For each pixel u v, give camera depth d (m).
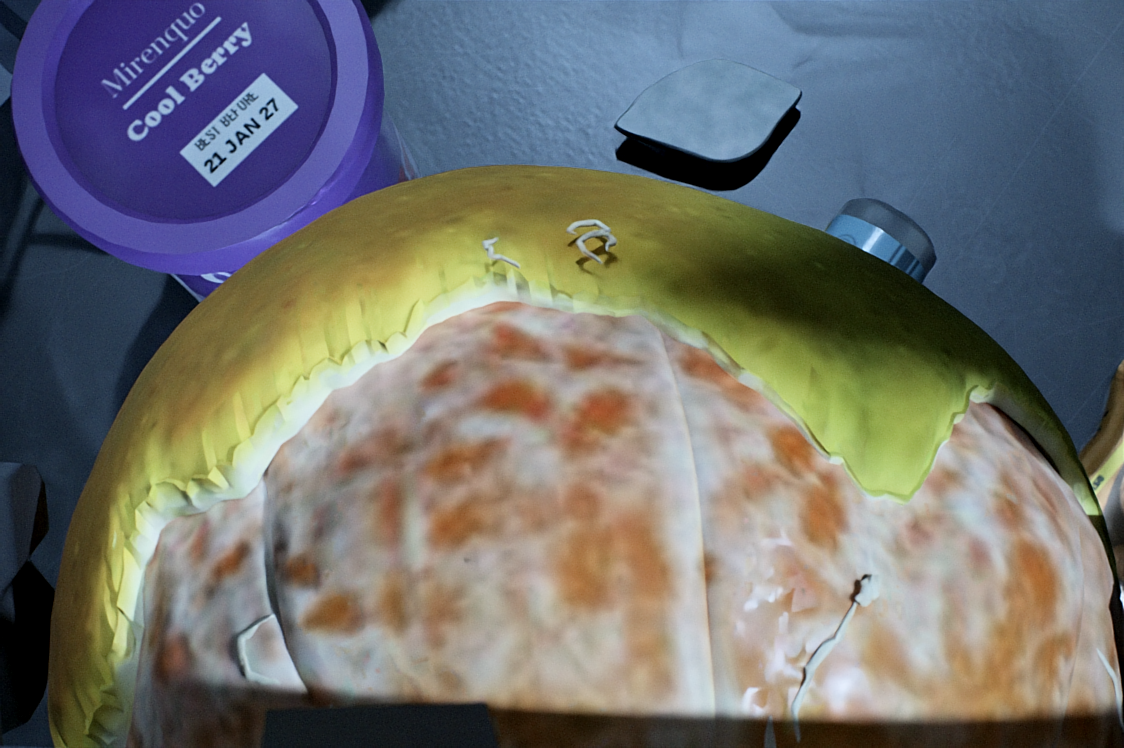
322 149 0.250
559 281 0.088
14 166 0.338
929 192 0.321
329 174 0.249
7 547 0.098
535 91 0.332
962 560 0.084
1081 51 0.324
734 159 0.317
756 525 0.079
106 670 0.090
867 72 0.327
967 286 0.316
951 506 0.086
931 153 0.322
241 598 0.083
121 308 0.330
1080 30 0.325
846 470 0.084
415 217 0.094
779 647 0.078
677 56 0.331
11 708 0.101
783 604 0.078
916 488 0.086
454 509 0.079
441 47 0.335
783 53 0.329
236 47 0.256
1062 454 0.103
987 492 0.088
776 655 0.078
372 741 0.053
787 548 0.079
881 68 0.327
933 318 0.095
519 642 0.077
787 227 0.097
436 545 0.078
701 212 0.095
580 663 0.076
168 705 0.084
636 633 0.077
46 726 0.314
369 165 0.276
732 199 0.324
